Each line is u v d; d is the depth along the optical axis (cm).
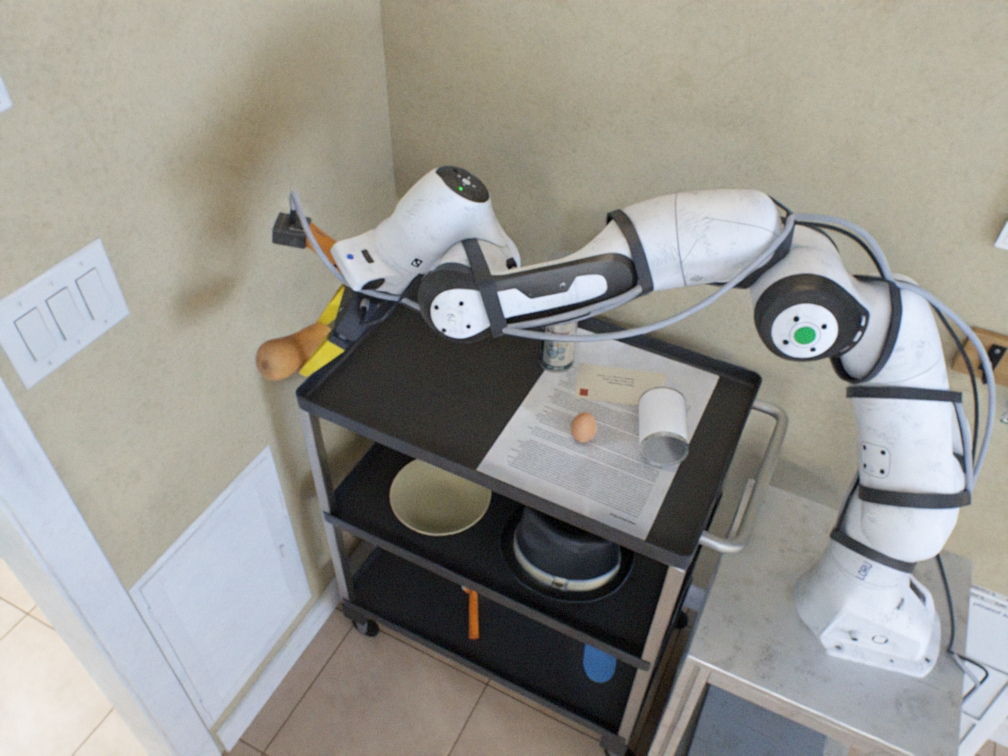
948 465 97.2
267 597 174.3
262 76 120.4
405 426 139.6
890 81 111.3
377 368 149.7
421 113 151.3
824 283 86.1
